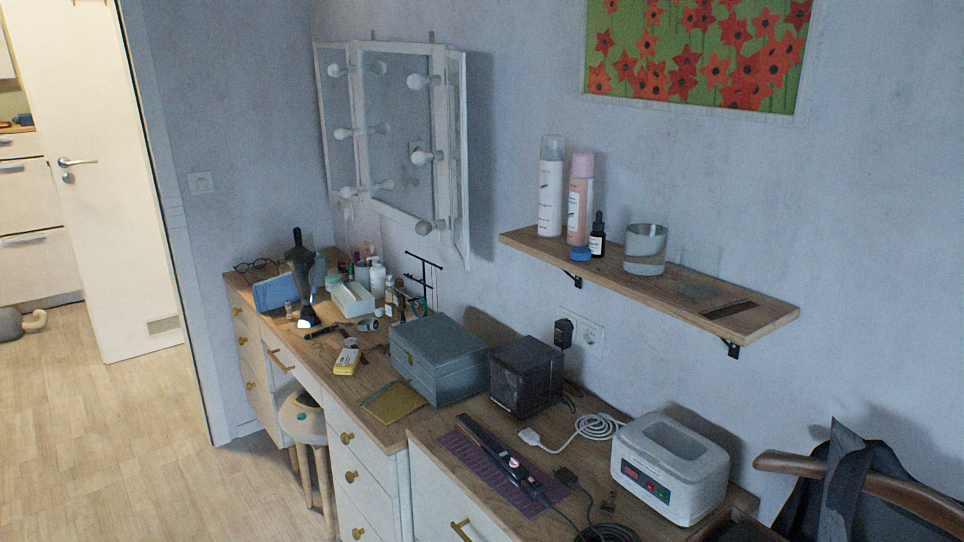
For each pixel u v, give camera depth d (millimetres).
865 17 839
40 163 3496
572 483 1185
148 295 3184
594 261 1203
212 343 2425
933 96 799
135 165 2970
